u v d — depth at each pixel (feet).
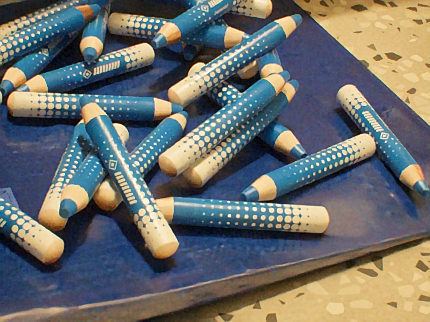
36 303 1.705
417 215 2.078
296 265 1.909
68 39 2.330
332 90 2.406
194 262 1.863
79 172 1.863
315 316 1.880
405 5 2.747
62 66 2.304
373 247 1.985
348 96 2.289
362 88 2.431
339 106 2.356
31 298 1.710
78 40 2.403
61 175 1.902
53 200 1.836
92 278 1.783
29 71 2.180
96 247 1.850
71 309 1.713
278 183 1.989
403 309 1.906
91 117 1.929
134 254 1.853
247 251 1.910
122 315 1.765
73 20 2.270
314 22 2.637
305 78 2.427
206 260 1.873
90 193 1.832
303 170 2.031
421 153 2.246
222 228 1.949
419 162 2.207
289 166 2.029
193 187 2.039
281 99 2.150
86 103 1.953
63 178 1.893
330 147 2.110
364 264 1.991
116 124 2.069
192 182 2.007
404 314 1.897
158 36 2.220
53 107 2.098
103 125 1.919
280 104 2.147
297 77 2.425
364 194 2.076
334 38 2.585
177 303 1.812
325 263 1.942
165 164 1.961
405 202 2.097
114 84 2.276
